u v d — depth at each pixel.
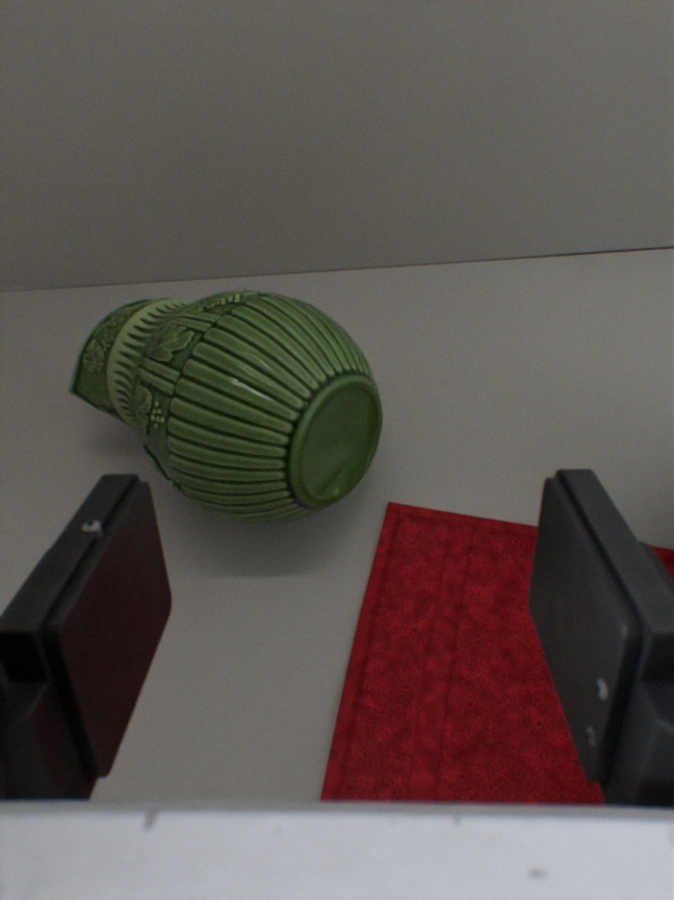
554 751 0.379
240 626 0.460
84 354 0.498
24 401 0.629
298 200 0.603
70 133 0.569
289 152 0.563
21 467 0.580
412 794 0.378
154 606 0.113
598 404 0.519
